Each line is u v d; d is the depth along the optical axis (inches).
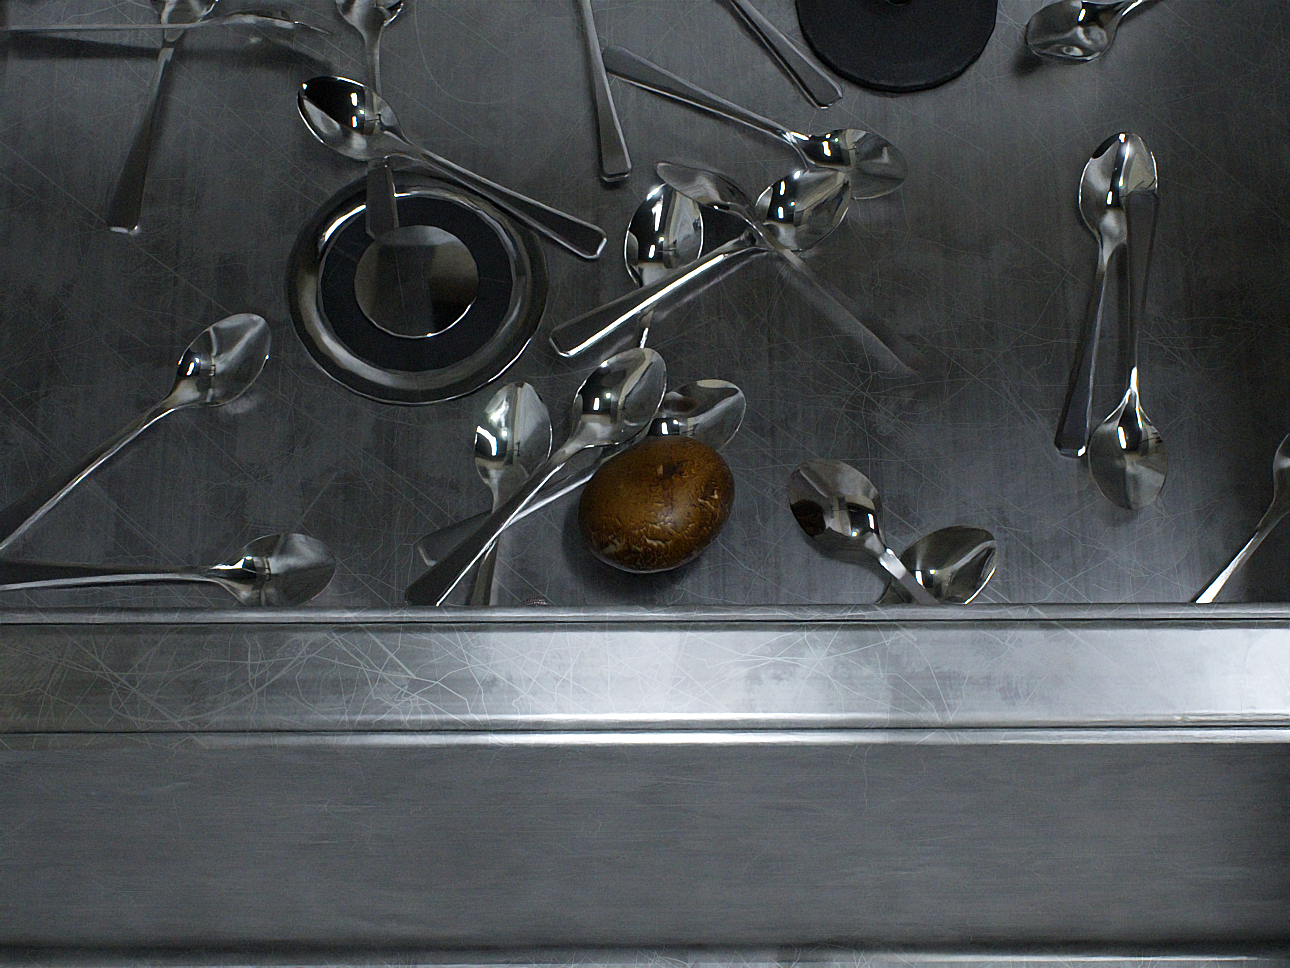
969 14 37.71
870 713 21.93
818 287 35.99
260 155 37.04
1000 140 37.29
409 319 35.97
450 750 21.96
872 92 37.56
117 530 34.87
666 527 33.17
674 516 33.17
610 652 22.10
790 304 36.27
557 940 32.29
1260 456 35.49
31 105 37.30
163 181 36.87
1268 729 21.97
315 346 35.87
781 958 32.79
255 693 21.92
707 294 36.31
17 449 35.30
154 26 37.22
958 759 22.46
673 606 22.32
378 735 21.84
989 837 25.94
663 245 36.47
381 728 21.89
